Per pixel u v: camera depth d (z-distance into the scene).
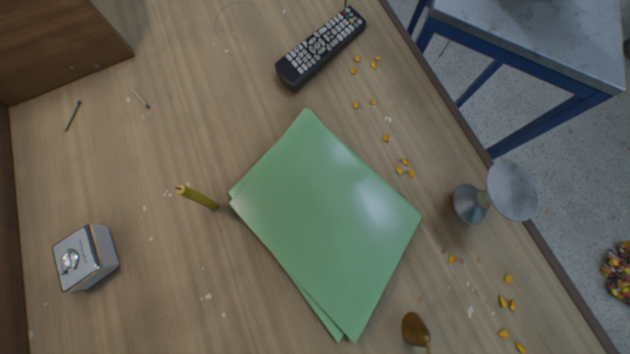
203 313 0.269
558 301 0.296
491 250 0.309
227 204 0.306
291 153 0.312
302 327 0.271
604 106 1.469
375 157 0.338
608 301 1.130
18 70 0.299
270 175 0.301
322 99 0.361
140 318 0.264
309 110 0.343
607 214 1.260
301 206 0.292
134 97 0.342
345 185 0.304
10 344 0.236
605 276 1.164
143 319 0.263
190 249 0.287
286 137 0.318
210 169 0.318
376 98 0.367
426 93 0.375
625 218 1.260
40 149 0.312
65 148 0.315
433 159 0.342
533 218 1.229
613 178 1.326
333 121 0.351
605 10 0.425
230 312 0.271
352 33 0.383
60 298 0.265
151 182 0.308
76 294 0.267
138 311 0.265
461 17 0.398
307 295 0.272
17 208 0.289
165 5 0.395
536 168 1.315
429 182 0.332
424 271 0.296
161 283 0.275
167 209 0.300
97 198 0.298
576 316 0.292
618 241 1.220
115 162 0.313
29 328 0.255
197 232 0.294
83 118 0.328
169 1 0.398
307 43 0.364
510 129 1.379
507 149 0.593
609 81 0.377
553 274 0.305
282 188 0.297
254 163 0.324
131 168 0.312
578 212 1.254
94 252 0.254
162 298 0.271
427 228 0.312
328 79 0.372
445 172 0.338
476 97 1.431
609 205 1.276
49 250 0.278
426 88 0.378
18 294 0.257
